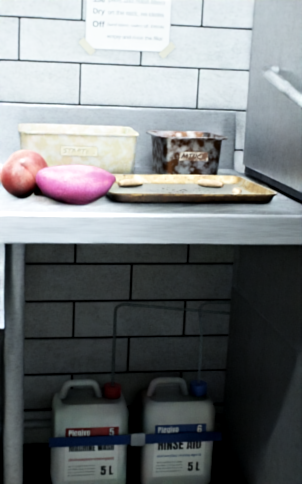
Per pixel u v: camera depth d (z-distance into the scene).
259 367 1.981
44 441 2.304
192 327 2.299
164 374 2.318
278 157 1.866
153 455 2.078
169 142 1.947
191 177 1.888
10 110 2.057
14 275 1.502
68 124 2.090
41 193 1.659
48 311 2.216
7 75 2.056
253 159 2.043
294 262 1.754
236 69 2.155
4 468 1.598
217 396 2.363
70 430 2.023
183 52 2.118
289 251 1.784
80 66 2.084
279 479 1.842
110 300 2.242
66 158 1.842
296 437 1.740
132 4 2.064
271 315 1.897
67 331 2.239
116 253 2.212
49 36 2.052
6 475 1.597
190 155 1.965
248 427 2.064
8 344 1.535
